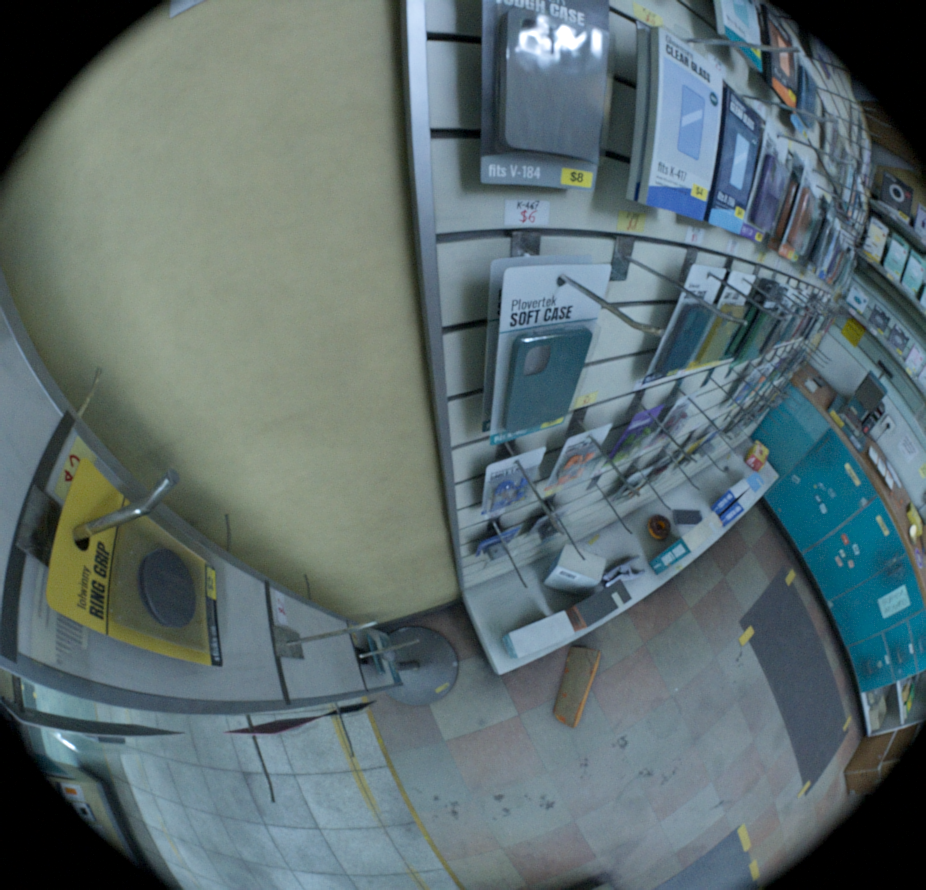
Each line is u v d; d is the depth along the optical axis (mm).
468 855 431
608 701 882
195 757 529
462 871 361
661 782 563
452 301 246
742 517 1355
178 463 257
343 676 291
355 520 468
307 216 165
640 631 1062
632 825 436
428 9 52
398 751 782
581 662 956
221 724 711
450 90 112
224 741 654
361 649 396
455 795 653
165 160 76
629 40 71
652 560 964
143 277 127
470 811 599
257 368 235
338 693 254
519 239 218
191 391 215
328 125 119
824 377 1036
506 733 838
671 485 1121
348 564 578
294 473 346
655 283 301
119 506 79
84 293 95
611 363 384
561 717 826
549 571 951
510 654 785
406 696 932
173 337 174
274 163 125
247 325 204
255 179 127
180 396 212
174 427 228
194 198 112
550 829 506
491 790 667
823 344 979
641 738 740
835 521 817
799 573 1046
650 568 974
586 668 925
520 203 195
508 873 342
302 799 554
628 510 1066
